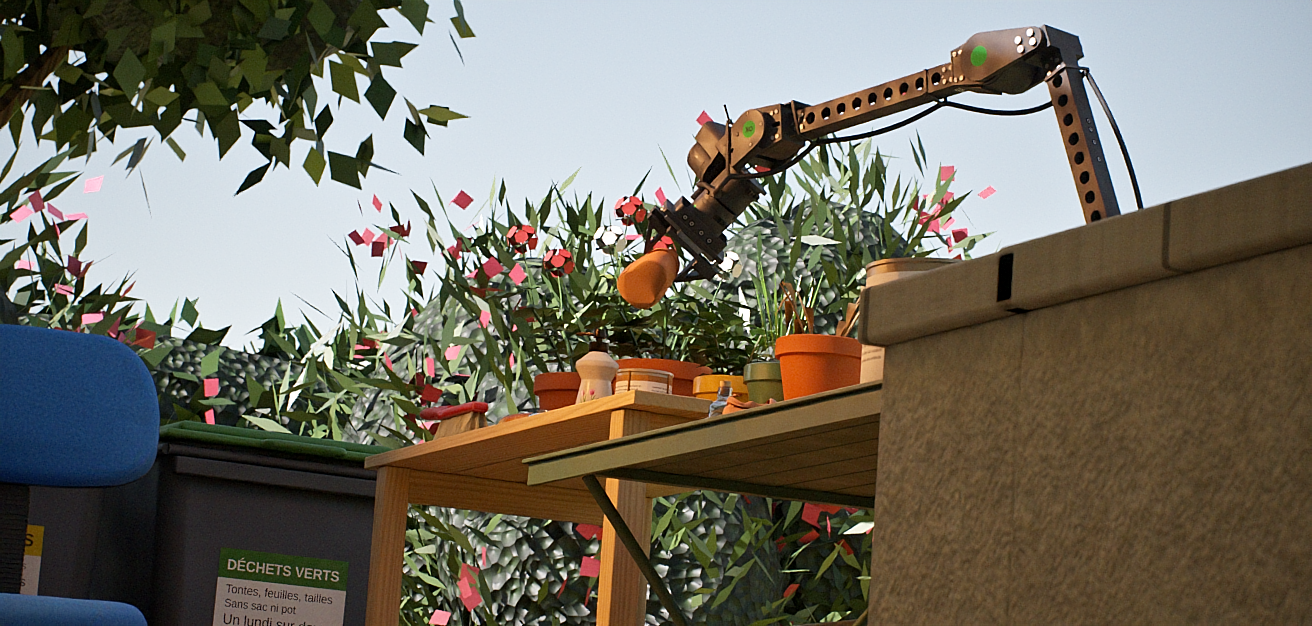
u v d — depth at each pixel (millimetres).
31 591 6031
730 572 9198
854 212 10434
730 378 5529
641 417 5030
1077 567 2294
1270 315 2128
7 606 5075
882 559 2540
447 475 5942
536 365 9553
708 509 9436
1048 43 4394
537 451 5575
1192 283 2212
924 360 2522
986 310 2420
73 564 6065
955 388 2475
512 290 10243
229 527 6195
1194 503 2177
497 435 5432
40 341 5591
